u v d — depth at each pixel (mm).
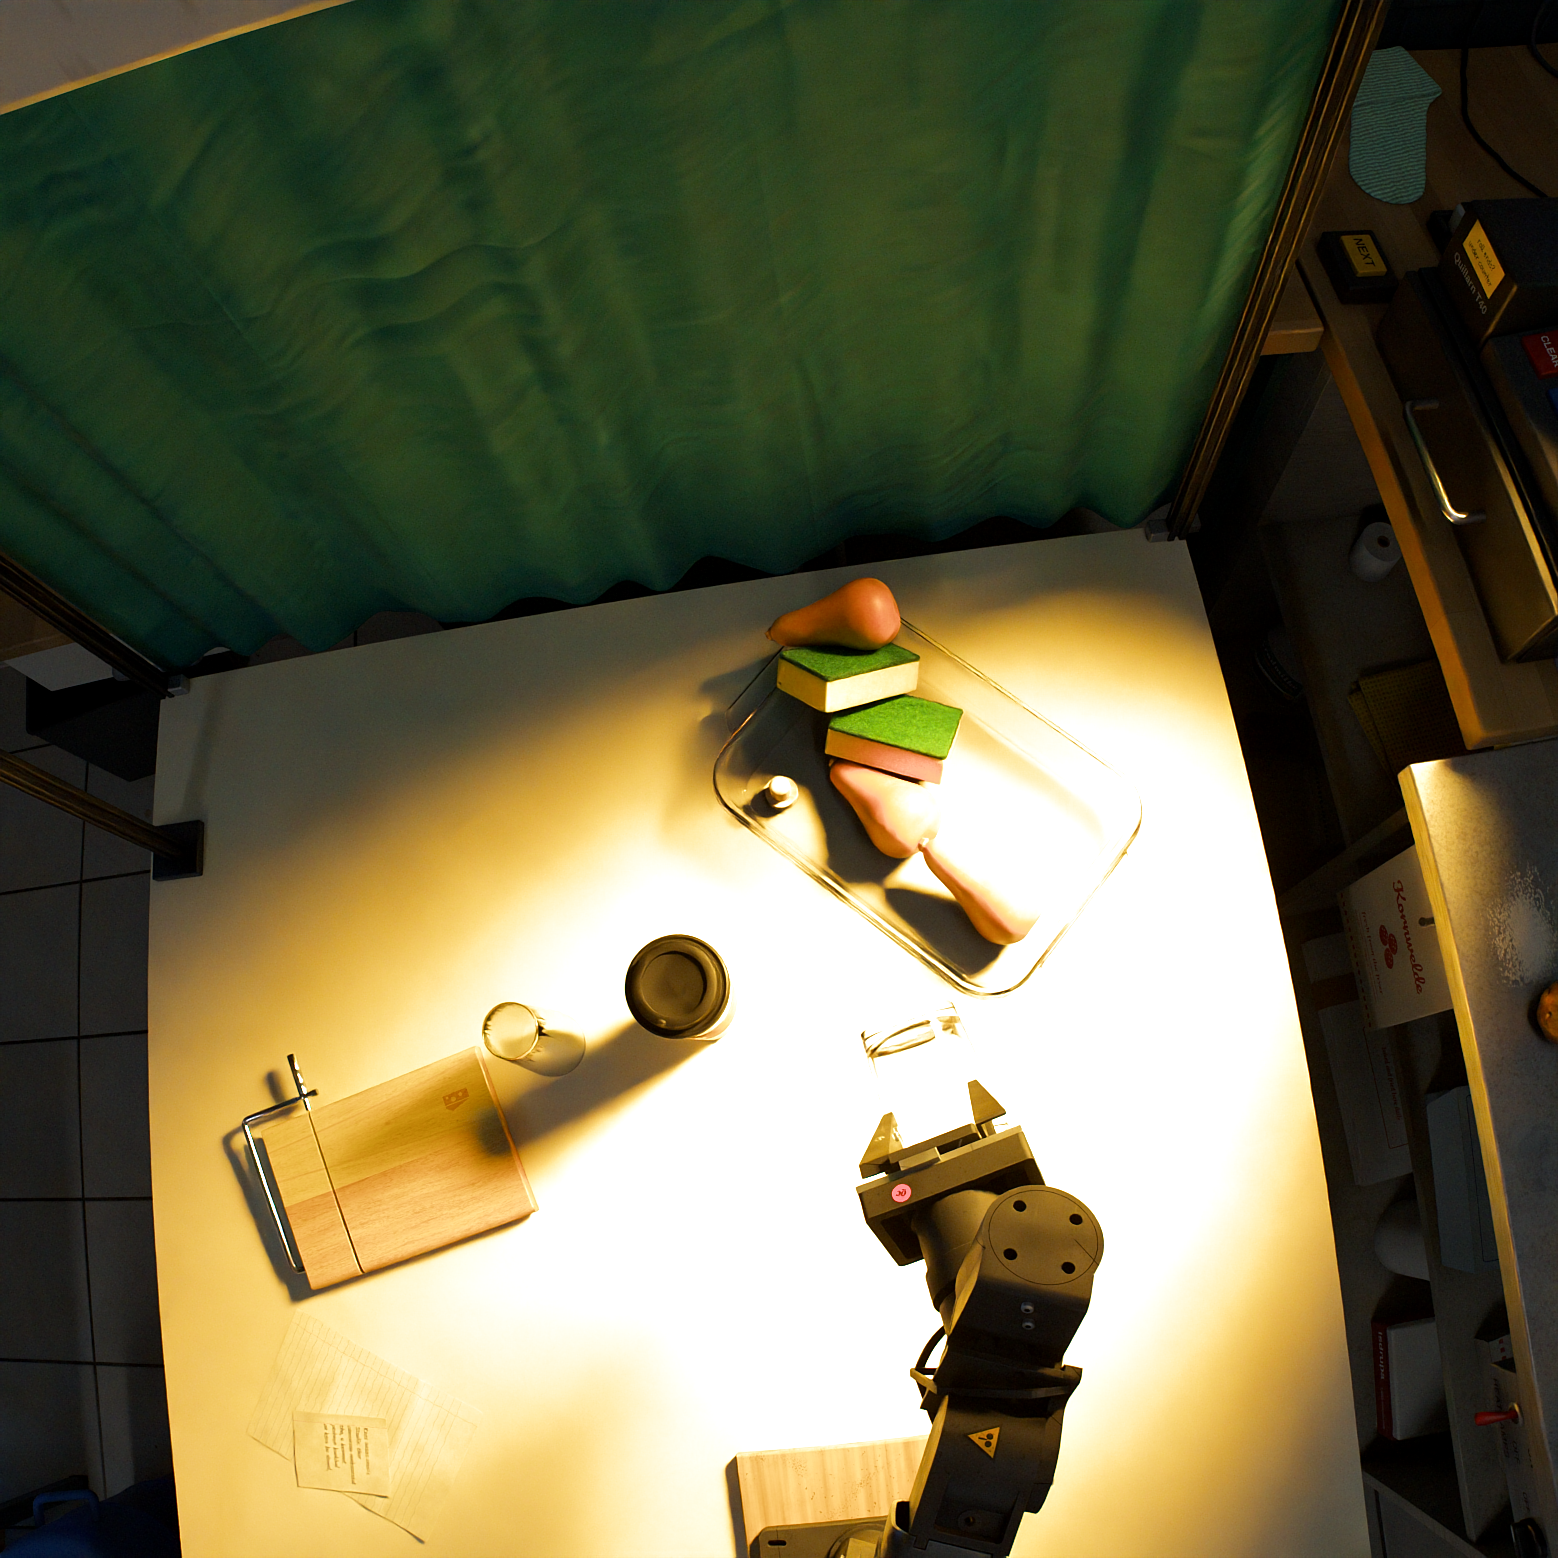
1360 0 529
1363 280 1000
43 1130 1850
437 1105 1027
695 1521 908
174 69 537
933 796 1041
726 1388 944
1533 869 880
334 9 525
